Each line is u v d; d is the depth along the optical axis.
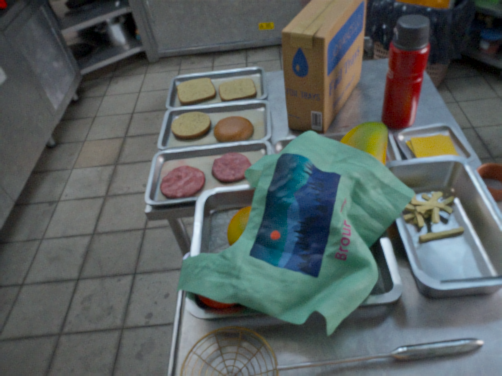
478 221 0.682
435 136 0.924
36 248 1.946
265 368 0.573
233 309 0.596
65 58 2.581
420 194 0.763
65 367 1.530
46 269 1.854
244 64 2.984
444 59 2.286
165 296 1.697
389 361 0.564
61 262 1.874
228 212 0.772
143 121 2.597
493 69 2.626
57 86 2.468
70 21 2.759
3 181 1.901
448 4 2.201
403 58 0.841
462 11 2.143
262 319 0.623
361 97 1.074
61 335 1.621
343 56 0.931
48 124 2.315
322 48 0.819
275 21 2.992
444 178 0.759
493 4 2.381
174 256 1.834
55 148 2.484
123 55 3.009
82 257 1.882
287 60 0.873
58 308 1.708
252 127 1.006
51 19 2.463
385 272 0.640
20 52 2.129
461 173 0.732
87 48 3.074
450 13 2.124
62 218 2.068
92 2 2.958
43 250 1.934
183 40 3.085
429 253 0.673
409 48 0.827
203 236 0.710
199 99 1.115
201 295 0.597
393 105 0.928
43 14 2.389
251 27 3.016
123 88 2.903
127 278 1.777
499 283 0.559
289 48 0.852
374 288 0.636
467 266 0.650
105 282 1.774
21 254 1.930
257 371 0.571
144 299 1.697
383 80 1.119
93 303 1.708
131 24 3.346
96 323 1.643
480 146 2.142
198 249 0.678
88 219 2.045
